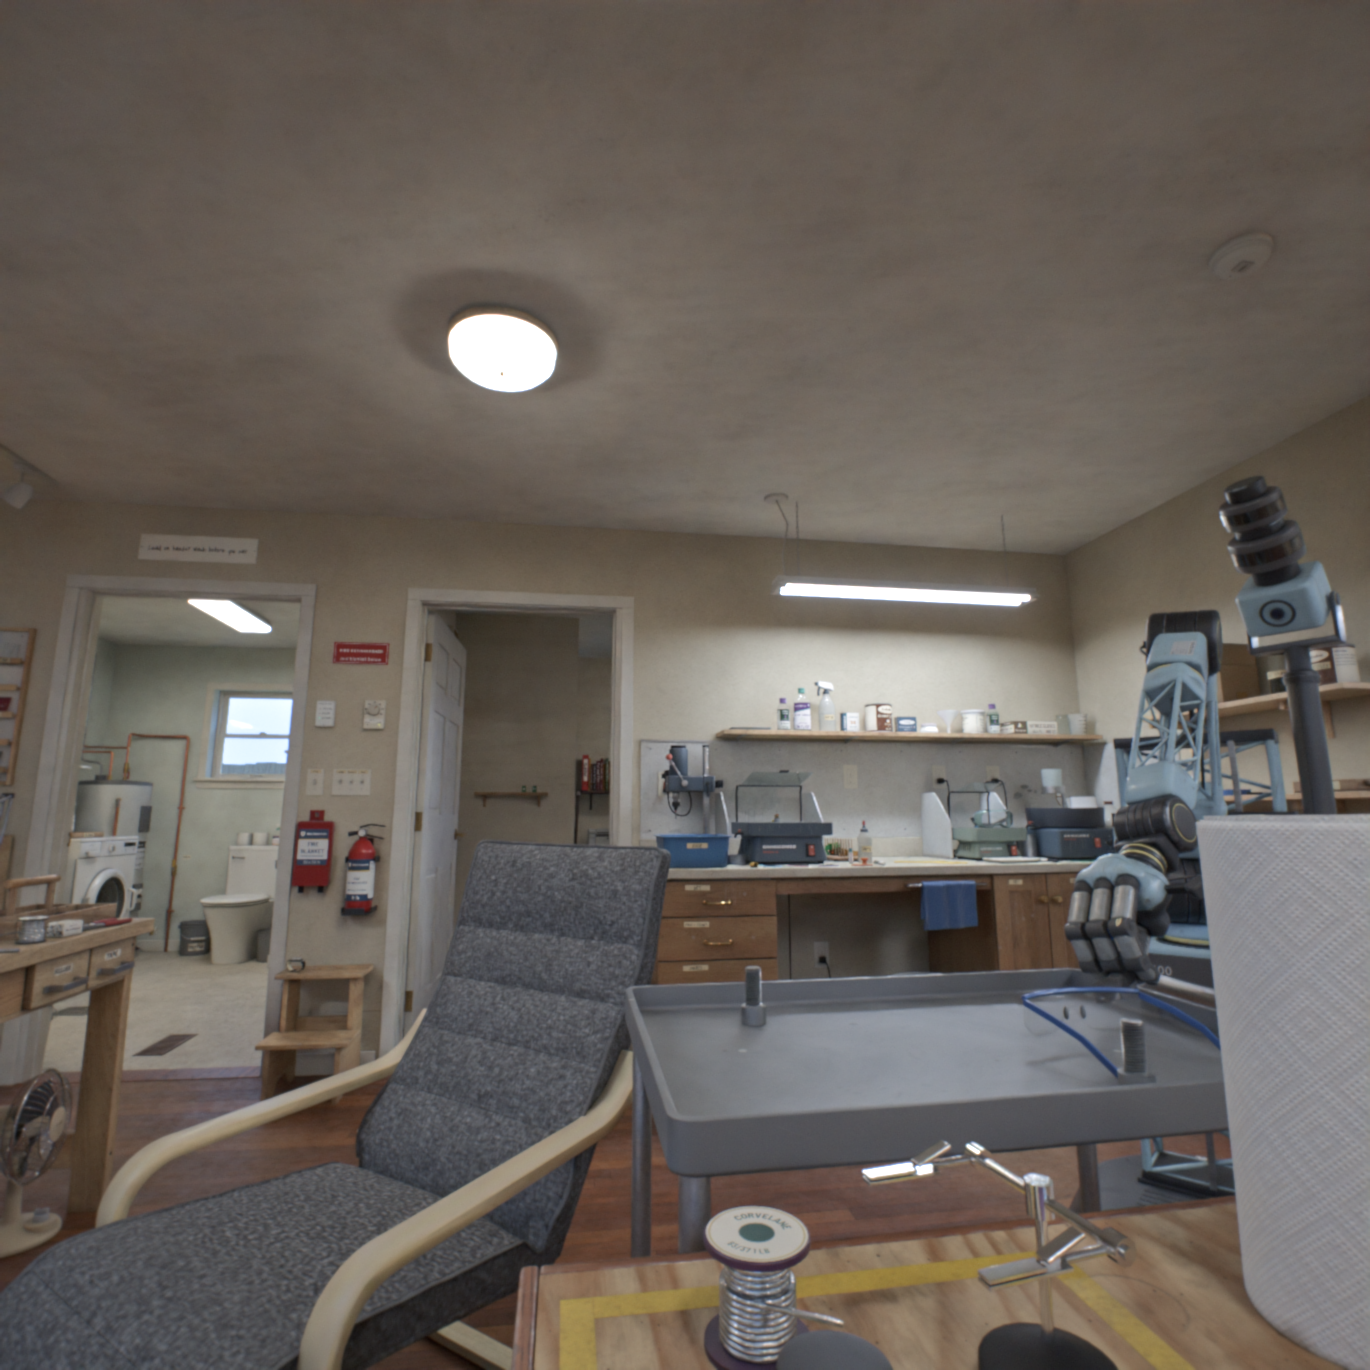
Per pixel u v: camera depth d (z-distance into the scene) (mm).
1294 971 402
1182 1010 875
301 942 3127
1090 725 3795
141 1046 3382
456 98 1441
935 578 3882
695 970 2752
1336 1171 377
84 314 2055
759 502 3355
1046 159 1577
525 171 1612
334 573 3416
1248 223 1741
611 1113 1357
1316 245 1805
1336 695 2449
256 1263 1062
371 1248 977
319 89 1417
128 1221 1190
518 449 2861
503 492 3244
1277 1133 402
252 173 1606
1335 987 388
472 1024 1620
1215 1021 829
